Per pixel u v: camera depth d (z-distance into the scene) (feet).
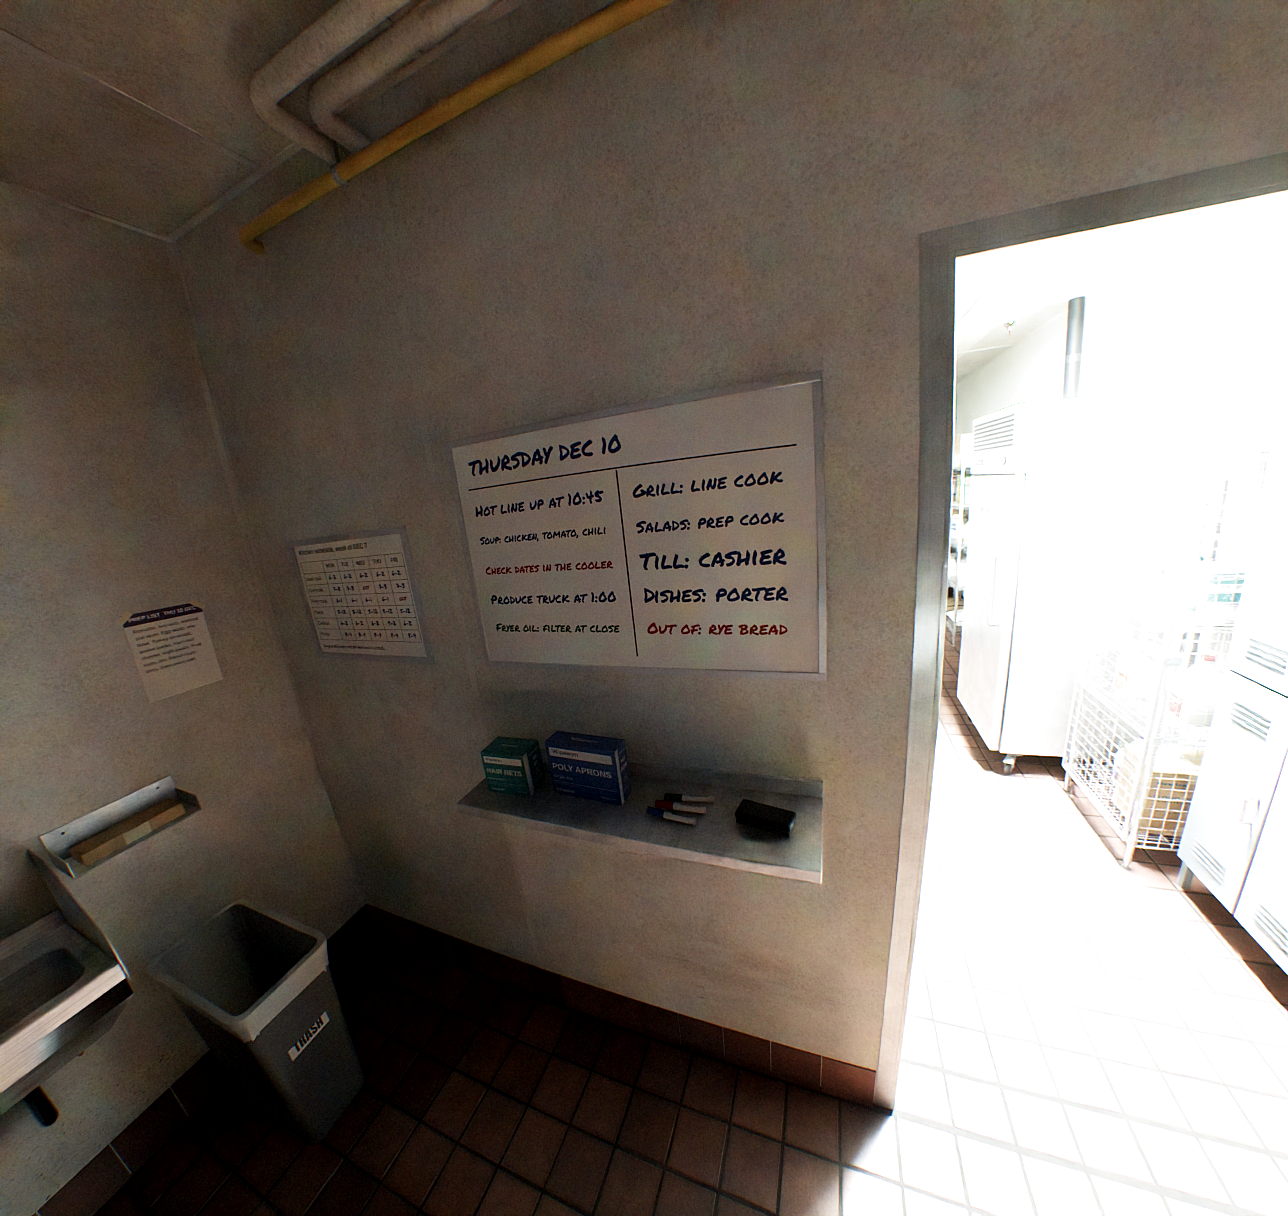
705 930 4.263
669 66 2.556
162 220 4.150
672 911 4.348
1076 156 2.049
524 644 4.073
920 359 2.518
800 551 3.027
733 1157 3.863
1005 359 13.513
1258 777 4.551
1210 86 1.817
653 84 2.612
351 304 3.843
